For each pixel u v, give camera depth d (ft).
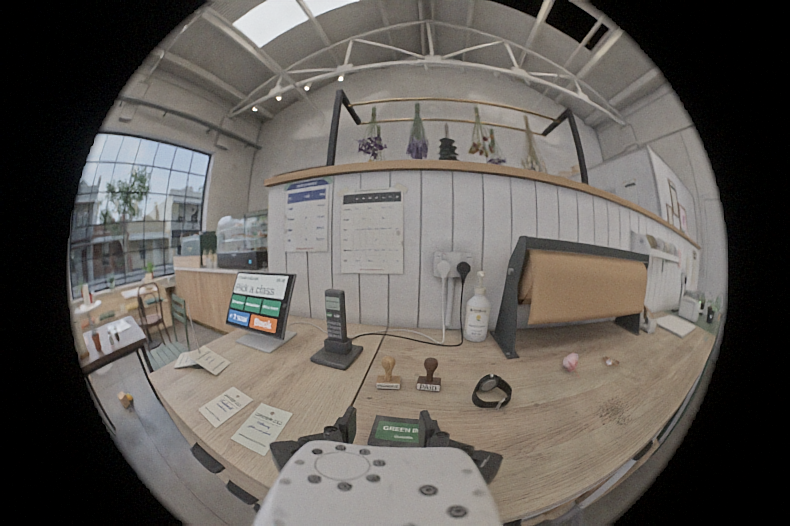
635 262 1.261
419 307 2.222
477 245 2.051
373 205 2.127
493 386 1.102
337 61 8.933
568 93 5.887
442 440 0.356
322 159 12.337
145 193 4.455
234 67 5.321
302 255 2.318
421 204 2.089
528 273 1.486
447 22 6.152
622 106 4.313
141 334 1.492
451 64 6.793
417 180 2.039
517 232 1.970
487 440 0.727
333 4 3.736
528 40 4.860
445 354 1.655
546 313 1.412
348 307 2.326
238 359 1.275
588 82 5.094
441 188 2.019
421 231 2.127
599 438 0.437
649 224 1.521
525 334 1.921
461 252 1.961
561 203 1.836
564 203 1.828
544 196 1.862
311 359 1.442
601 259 1.346
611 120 6.383
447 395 1.129
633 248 1.628
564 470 0.380
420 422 0.490
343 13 4.774
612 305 1.289
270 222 2.325
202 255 6.562
